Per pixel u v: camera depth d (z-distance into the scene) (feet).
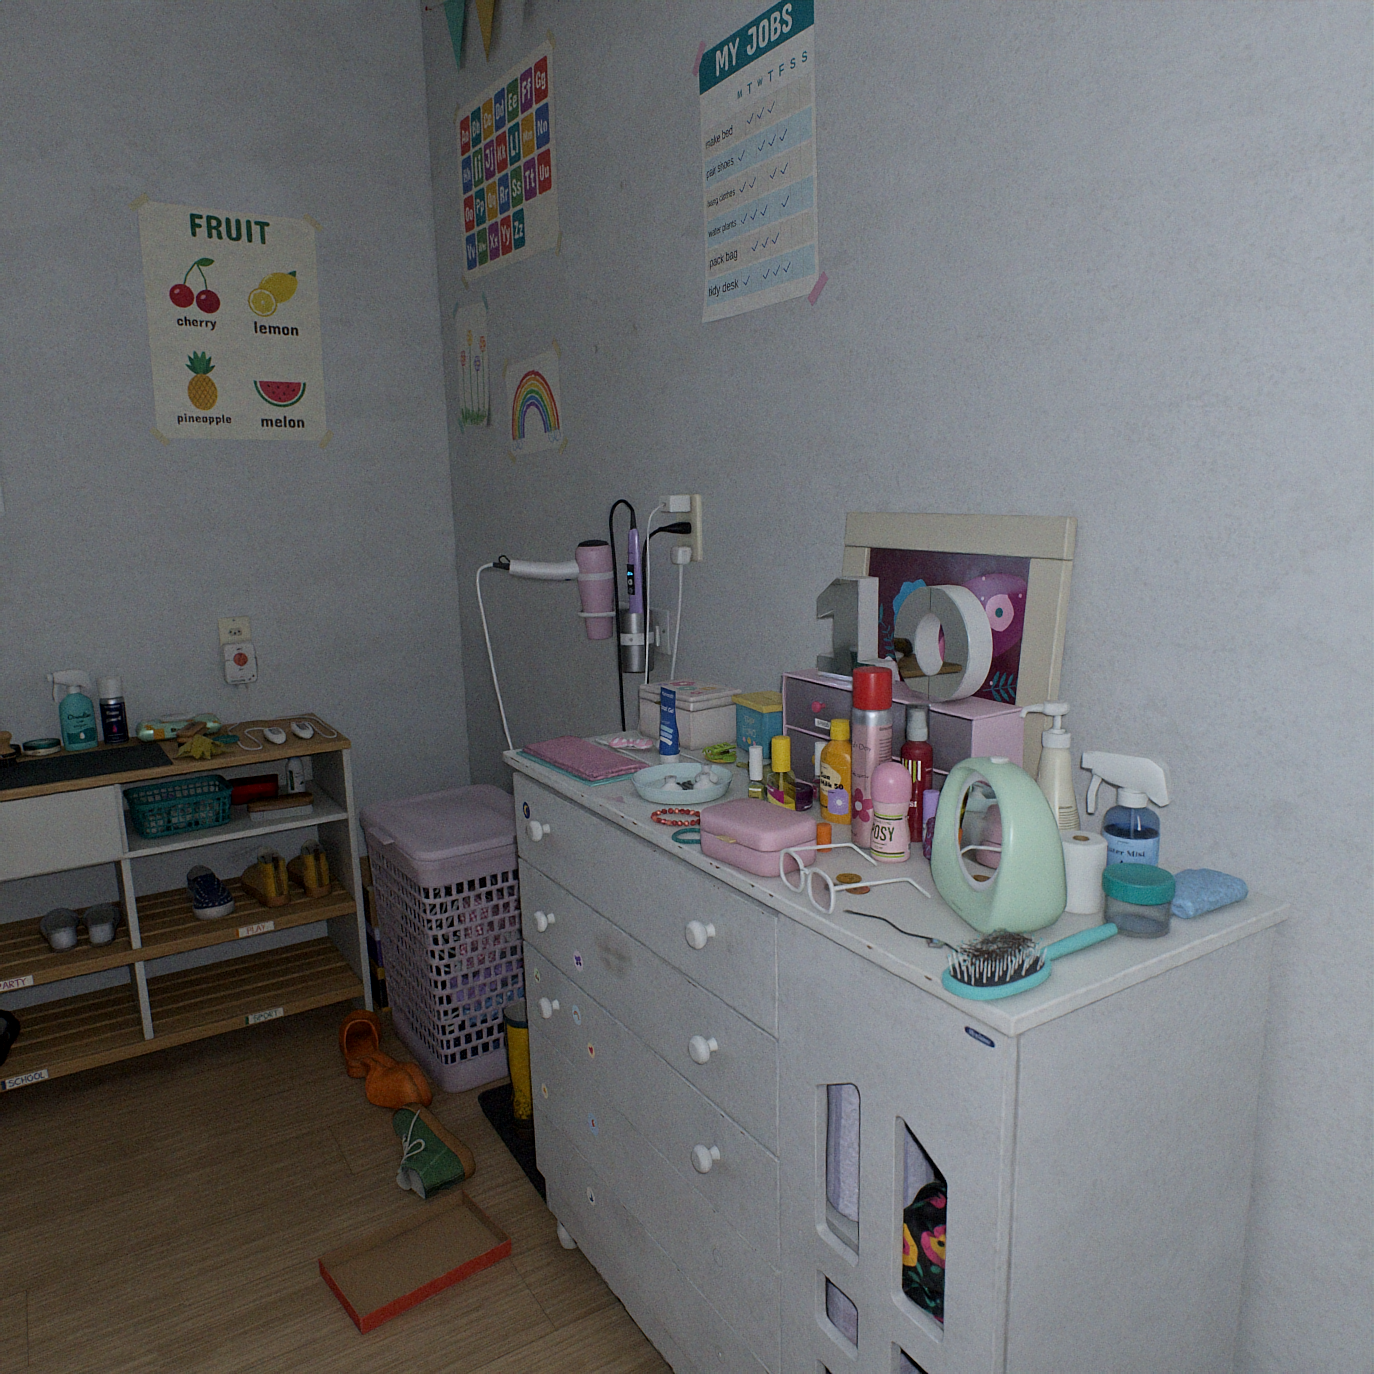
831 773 4.316
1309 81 3.153
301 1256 6.150
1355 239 3.102
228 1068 8.170
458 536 9.719
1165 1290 3.476
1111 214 3.761
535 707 8.694
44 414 7.979
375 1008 9.058
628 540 6.659
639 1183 4.930
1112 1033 3.087
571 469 7.610
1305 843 3.451
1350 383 3.164
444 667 9.949
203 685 8.860
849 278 4.939
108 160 7.946
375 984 9.050
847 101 4.805
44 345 7.912
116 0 7.818
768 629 5.823
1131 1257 3.332
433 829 7.751
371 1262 6.077
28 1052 7.732
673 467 6.445
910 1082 3.201
